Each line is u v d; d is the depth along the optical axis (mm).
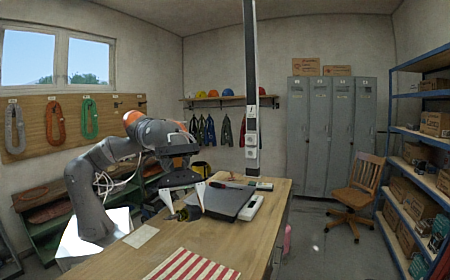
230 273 512
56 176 1549
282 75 2890
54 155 1536
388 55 2120
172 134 523
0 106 942
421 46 1376
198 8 2394
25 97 1182
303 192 2544
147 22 2630
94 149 793
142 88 2741
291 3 2227
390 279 985
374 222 1812
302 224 2038
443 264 492
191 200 903
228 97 2981
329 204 2417
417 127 1284
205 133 3282
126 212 1067
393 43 2041
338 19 2338
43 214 1181
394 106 2218
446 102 1076
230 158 3539
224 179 1351
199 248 640
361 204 1566
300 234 1856
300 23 2601
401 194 1375
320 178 2397
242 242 675
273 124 3094
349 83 2047
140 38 2560
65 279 376
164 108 3258
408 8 1437
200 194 485
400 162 1481
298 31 2643
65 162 1662
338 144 2231
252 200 947
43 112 1387
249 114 1313
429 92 904
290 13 2540
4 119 992
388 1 1640
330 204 2413
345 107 2120
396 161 1525
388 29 2026
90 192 763
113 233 839
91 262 487
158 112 3122
